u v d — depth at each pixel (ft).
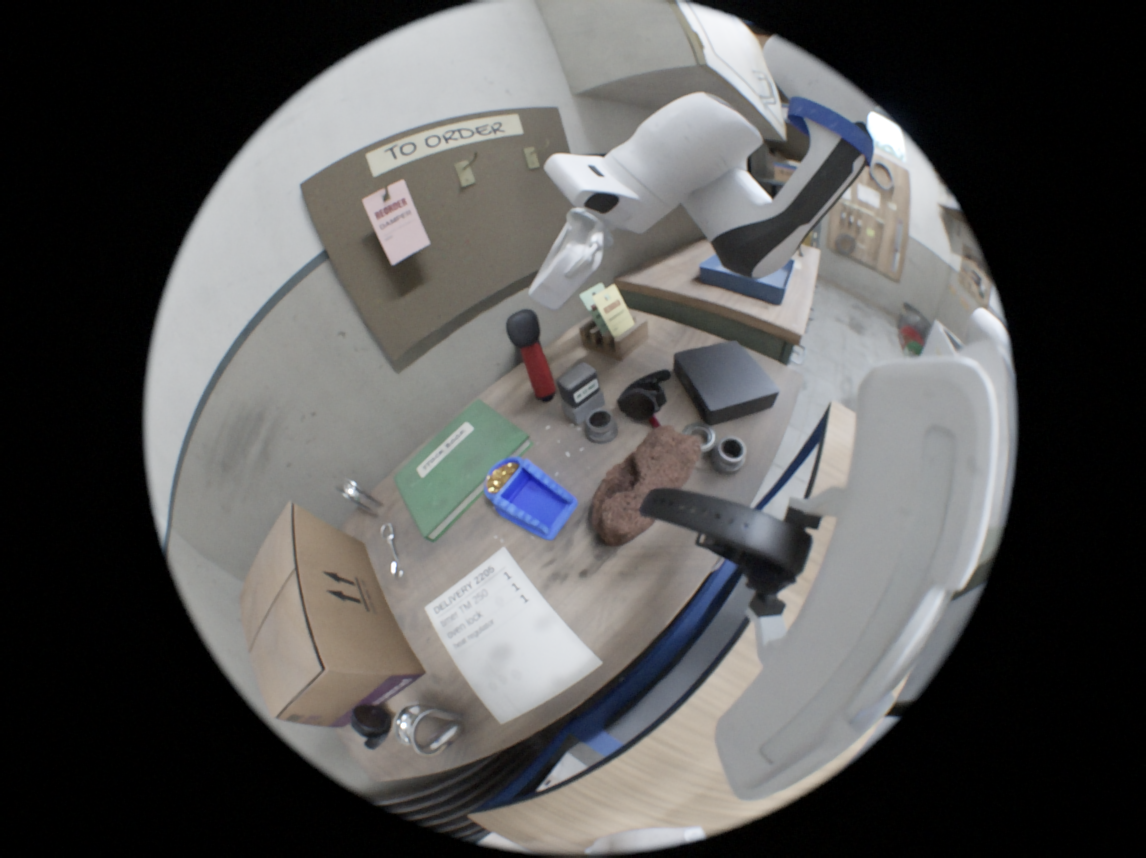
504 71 0.485
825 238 5.950
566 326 1.952
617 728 1.384
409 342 1.160
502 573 0.915
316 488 1.041
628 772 0.385
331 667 0.291
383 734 0.334
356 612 0.620
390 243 0.777
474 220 1.055
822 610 0.184
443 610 0.831
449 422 1.547
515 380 1.660
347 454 1.157
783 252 0.578
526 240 1.321
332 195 0.484
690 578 0.778
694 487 0.992
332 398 0.987
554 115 0.863
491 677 0.637
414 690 0.572
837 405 1.287
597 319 1.559
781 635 0.279
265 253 0.386
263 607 0.332
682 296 1.640
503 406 1.526
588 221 0.791
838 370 4.443
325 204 0.486
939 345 1.925
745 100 0.580
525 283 1.531
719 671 0.666
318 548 0.690
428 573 0.950
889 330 4.843
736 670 0.643
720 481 0.979
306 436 0.922
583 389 1.178
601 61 0.482
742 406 1.073
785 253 0.583
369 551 1.051
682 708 0.591
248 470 0.634
